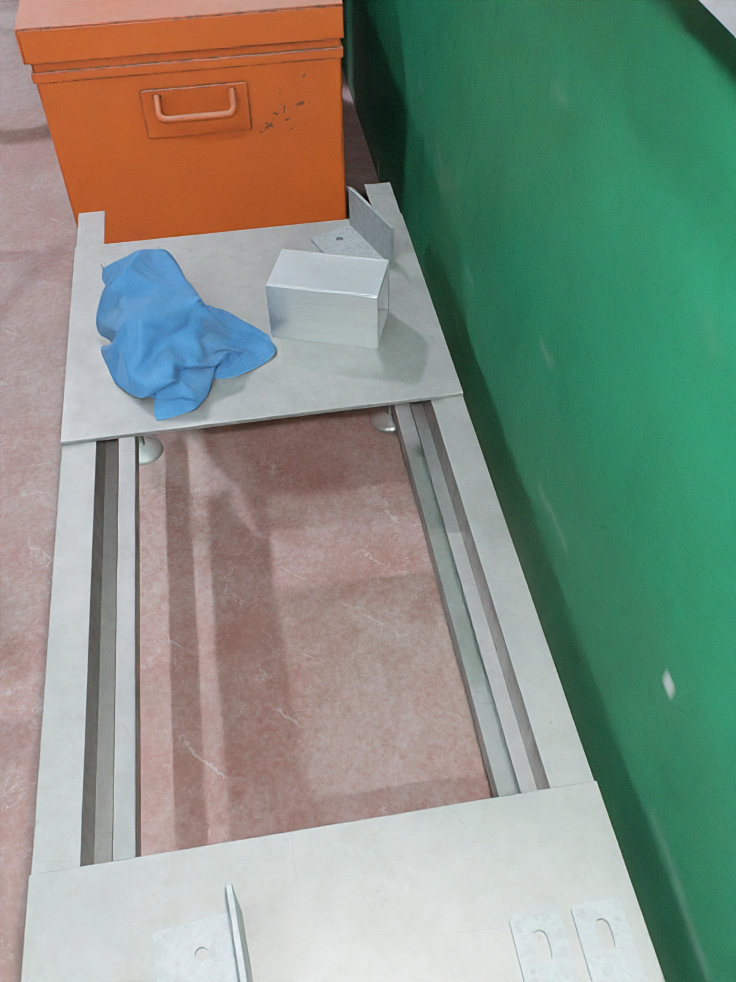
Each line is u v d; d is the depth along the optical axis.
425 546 1.486
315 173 1.630
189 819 1.199
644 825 0.988
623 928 0.718
